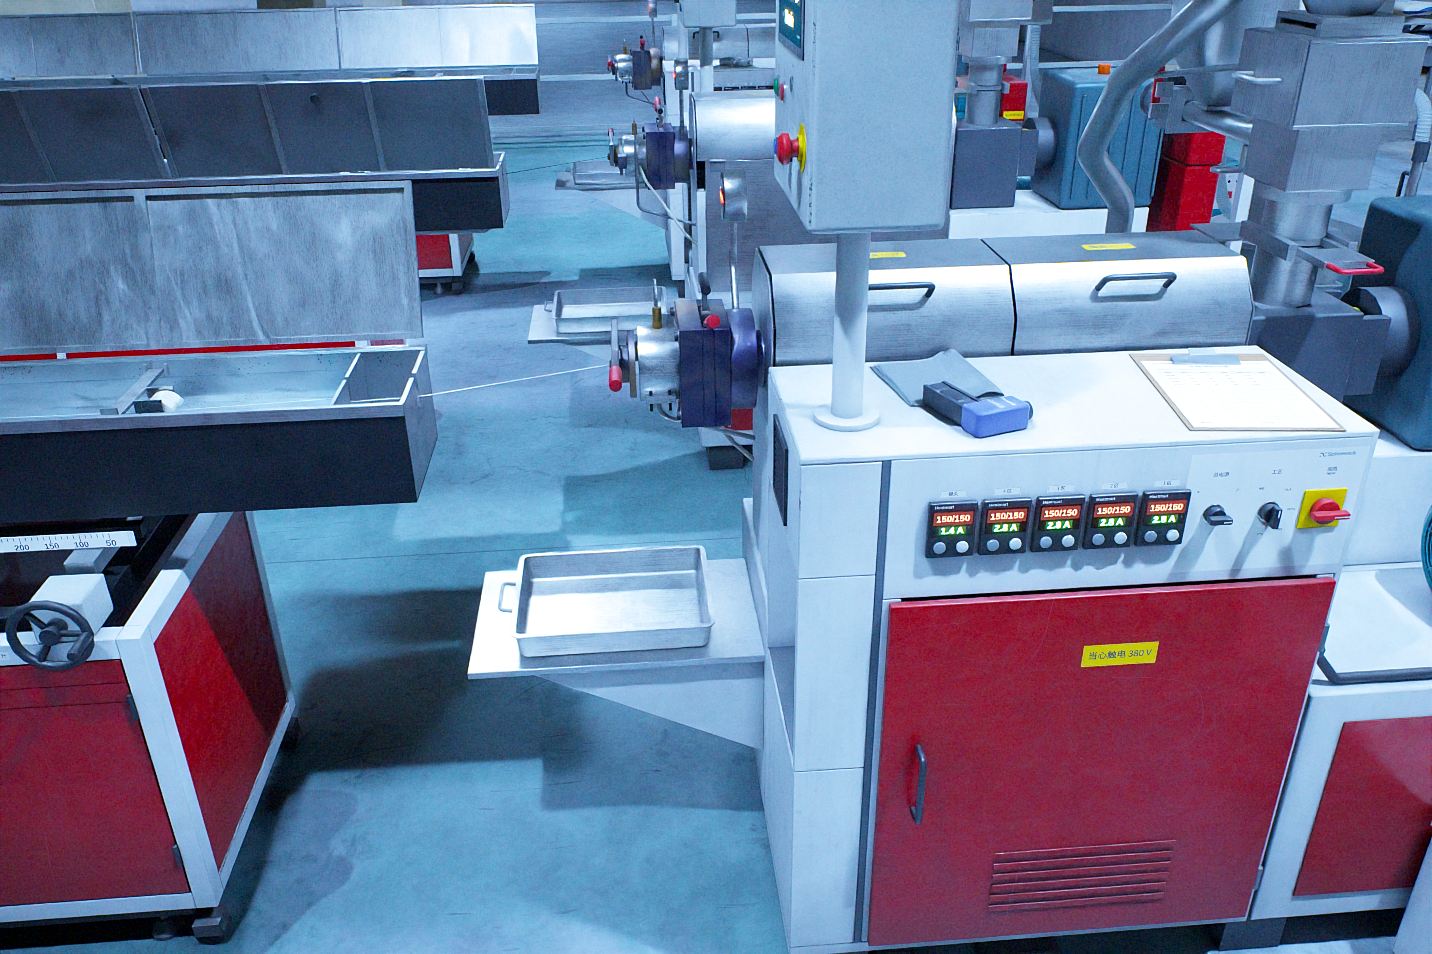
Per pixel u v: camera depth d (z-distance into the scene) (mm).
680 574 2480
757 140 3658
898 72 1376
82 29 5707
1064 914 2053
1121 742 1881
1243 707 1869
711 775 2648
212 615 2251
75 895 2150
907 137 1411
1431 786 2003
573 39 16763
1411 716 1931
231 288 2163
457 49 5852
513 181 8305
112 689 1952
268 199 2144
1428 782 1998
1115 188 2603
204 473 1971
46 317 2146
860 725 1841
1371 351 2107
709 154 3665
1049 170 3894
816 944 2060
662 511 3794
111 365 2146
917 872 1976
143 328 2162
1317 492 1708
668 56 5636
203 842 2138
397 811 2558
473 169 3638
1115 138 3730
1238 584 1766
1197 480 1686
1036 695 1822
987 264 1981
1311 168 1957
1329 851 2055
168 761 2029
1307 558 1765
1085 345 1989
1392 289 2148
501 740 2769
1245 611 1781
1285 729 1898
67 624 1886
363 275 2177
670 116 5399
